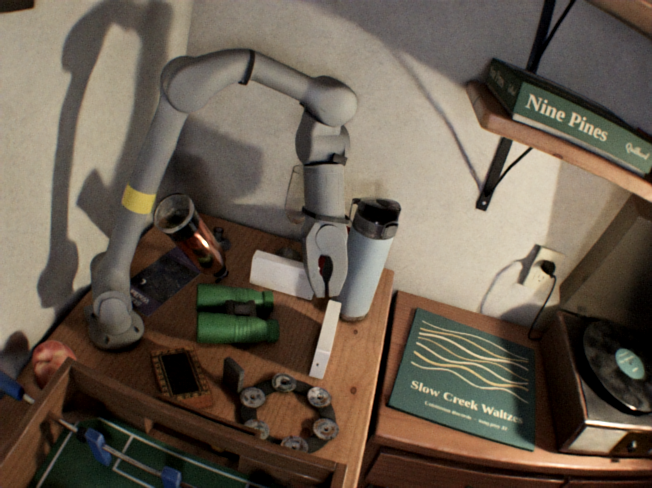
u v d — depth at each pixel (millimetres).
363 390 758
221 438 503
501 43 791
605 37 718
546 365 952
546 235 980
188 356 689
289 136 984
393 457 774
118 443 518
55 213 642
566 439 732
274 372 749
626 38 702
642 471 718
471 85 787
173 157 1050
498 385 888
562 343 907
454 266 1070
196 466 529
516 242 1005
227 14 861
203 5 856
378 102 909
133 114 801
